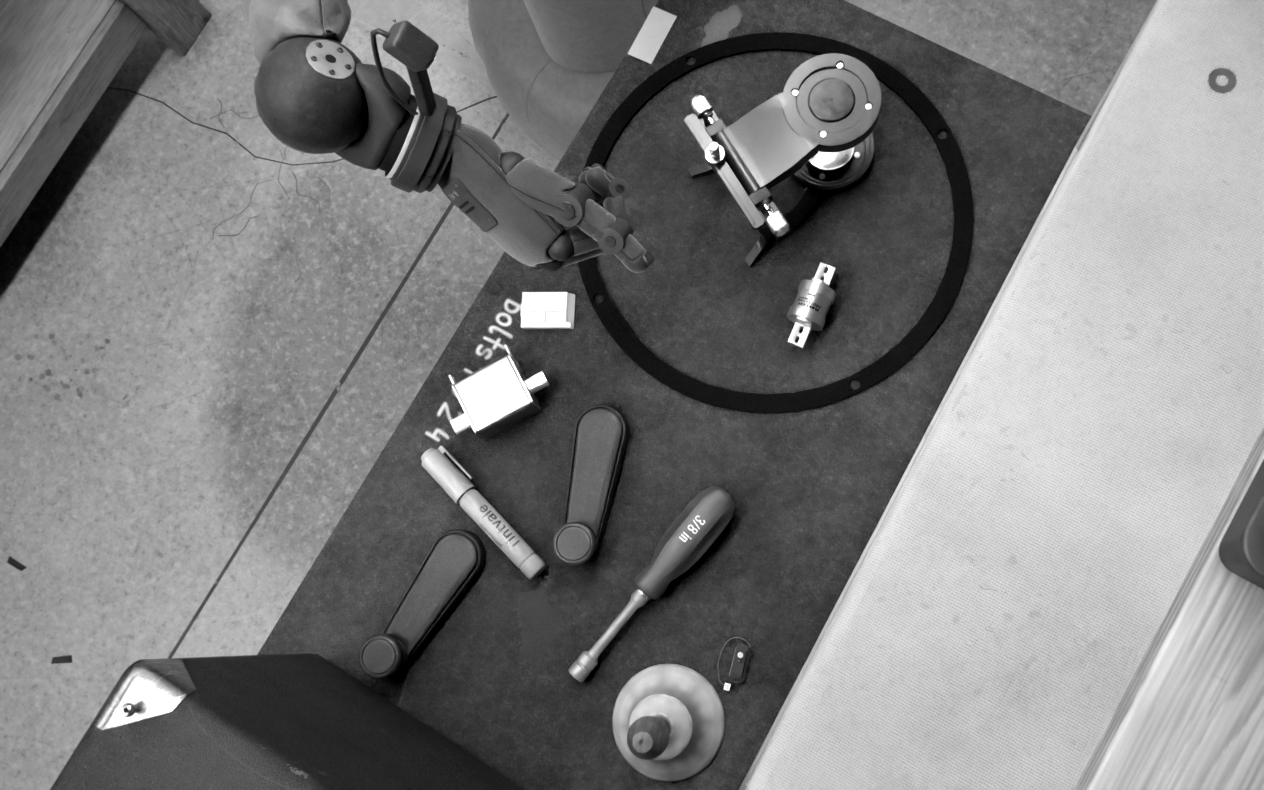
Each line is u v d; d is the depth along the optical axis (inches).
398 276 75.27
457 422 35.25
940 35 74.06
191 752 24.31
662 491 34.80
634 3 61.65
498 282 36.65
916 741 23.29
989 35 73.68
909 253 35.29
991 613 23.58
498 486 35.41
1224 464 23.60
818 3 37.17
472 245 75.08
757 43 37.02
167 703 24.55
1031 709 23.15
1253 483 16.44
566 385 35.76
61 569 74.17
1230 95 25.01
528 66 69.07
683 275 35.99
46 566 74.33
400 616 34.45
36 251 78.66
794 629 33.60
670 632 33.99
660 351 35.62
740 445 34.78
